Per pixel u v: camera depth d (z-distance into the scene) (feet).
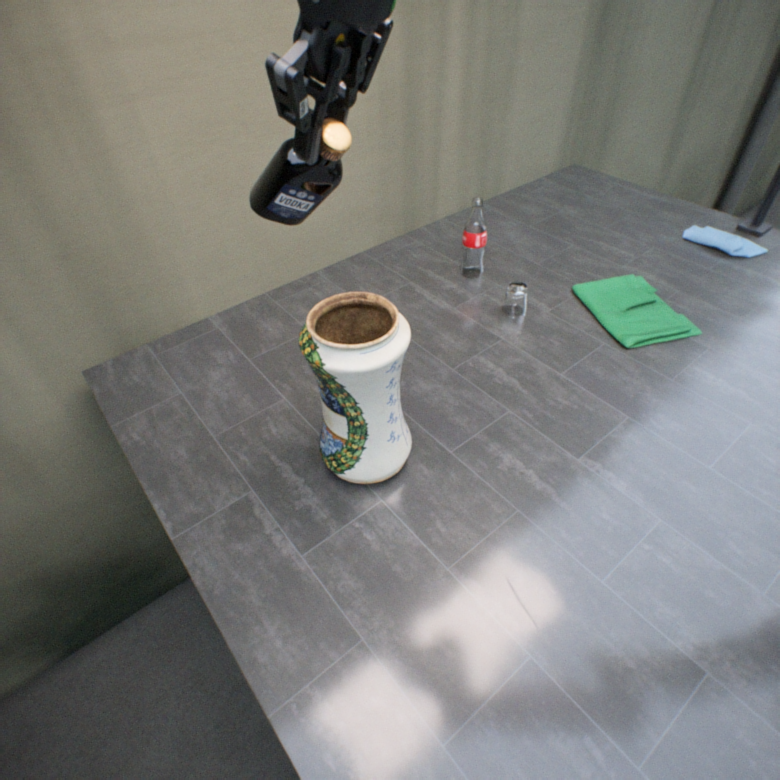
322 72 1.208
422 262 3.901
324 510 2.332
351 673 1.827
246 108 3.067
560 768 1.597
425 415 2.739
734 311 3.309
